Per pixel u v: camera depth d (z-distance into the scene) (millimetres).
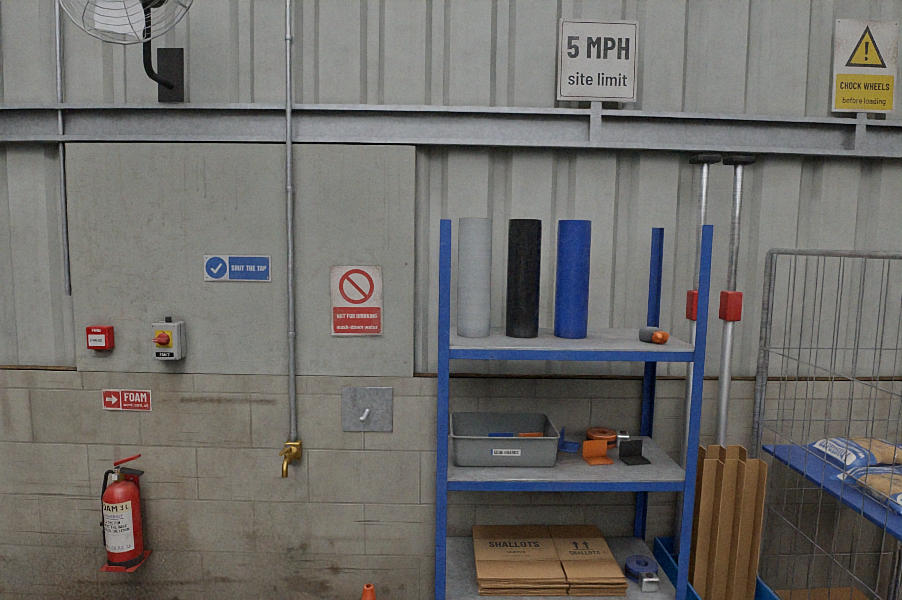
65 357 2232
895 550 2214
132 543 2105
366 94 2133
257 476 2204
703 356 1723
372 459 2201
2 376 2148
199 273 2114
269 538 2233
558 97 2059
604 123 2125
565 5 2108
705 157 1962
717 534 1842
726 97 2124
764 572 2277
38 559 2233
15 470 2190
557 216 2194
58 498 2205
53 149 2139
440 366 1716
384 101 2112
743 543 1895
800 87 2123
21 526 2217
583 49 2041
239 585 2254
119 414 2170
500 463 1853
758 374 2120
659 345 1785
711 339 2227
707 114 2076
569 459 1932
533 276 1858
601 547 2023
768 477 2231
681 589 1807
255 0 2065
